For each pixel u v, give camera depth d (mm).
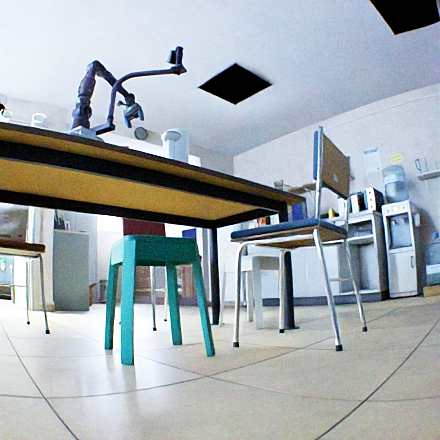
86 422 440
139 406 569
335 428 407
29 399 476
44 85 2870
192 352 1182
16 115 2949
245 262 1942
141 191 1543
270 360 984
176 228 6343
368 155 3621
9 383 534
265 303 3908
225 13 2233
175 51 1352
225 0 2069
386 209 3040
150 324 2214
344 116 3896
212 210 1987
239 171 5228
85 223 5591
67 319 2337
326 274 1089
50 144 955
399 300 2647
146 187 1488
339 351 999
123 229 2256
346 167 1417
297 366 871
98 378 756
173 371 884
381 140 3496
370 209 3126
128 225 2295
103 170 1123
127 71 2939
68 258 3416
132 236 1066
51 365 820
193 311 3551
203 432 450
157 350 1222
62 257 3366
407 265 2808
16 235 1528
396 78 2972
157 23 2294
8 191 1348
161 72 1313
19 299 3270
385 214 3045
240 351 1171
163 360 1036
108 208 1748
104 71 1489
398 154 3322
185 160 1447
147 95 3428
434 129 2949
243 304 4035
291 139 4517
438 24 1851
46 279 3027
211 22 2343
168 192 1584
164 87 3304
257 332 1667
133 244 1058
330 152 1242
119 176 1166
